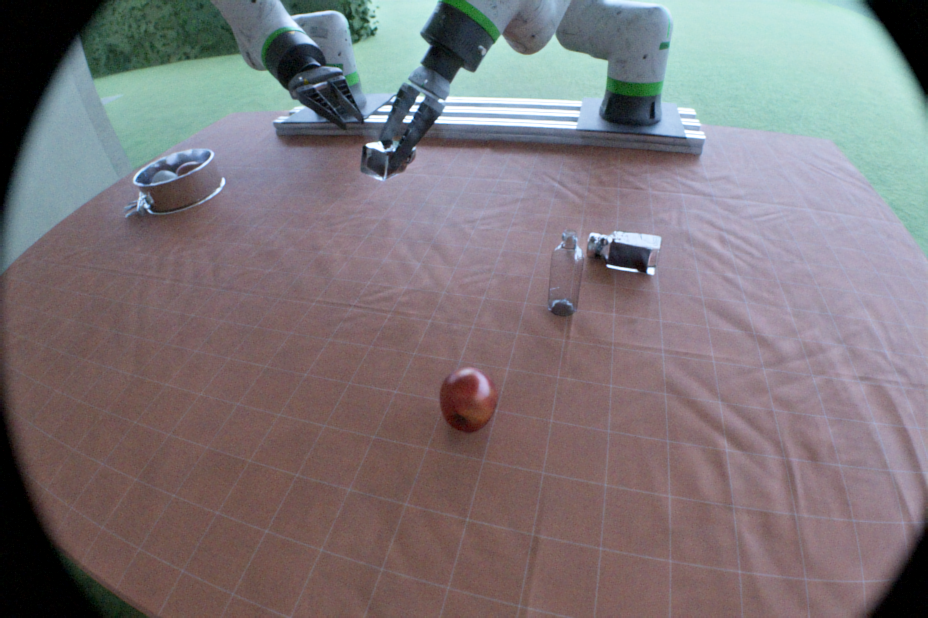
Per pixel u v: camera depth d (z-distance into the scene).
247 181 0.976
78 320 0.638
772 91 3.825
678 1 9.426
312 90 0.715
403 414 0.484
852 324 0.547
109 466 0.441
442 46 0.591
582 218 0.772
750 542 0.360
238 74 5.502
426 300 0.627
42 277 0.746
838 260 0.652
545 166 0.938
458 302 0.621
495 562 0.366
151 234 0.827
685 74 4.237
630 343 0.546
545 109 1.141
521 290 0.633
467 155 1.002
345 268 0.696
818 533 0.357
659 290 0.618
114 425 0.484
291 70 0.728
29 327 0.633
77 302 0.674
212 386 0.526
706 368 0.509
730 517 0.379
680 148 0.961
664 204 0.797
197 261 0.739
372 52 5.720
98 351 0.582
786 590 0.326
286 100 4.201
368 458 0.446
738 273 0.638
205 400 0.510
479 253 0.708
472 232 0.756
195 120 4.021
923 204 2.241
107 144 2.309
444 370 0.528
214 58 6.872
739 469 0.413
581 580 0.350
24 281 0.743
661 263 0.664
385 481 0.426
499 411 0.481
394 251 0.725
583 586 0.347
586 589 0.345
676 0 9.584
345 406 0.496
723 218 0.754
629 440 0.446
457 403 0.421
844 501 0.375
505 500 0.407
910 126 3.312
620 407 0.477
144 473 0.436
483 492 0.414
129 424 0.485
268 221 0.826
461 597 0.346
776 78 4.197
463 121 1.061
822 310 0.570
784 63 4.755
